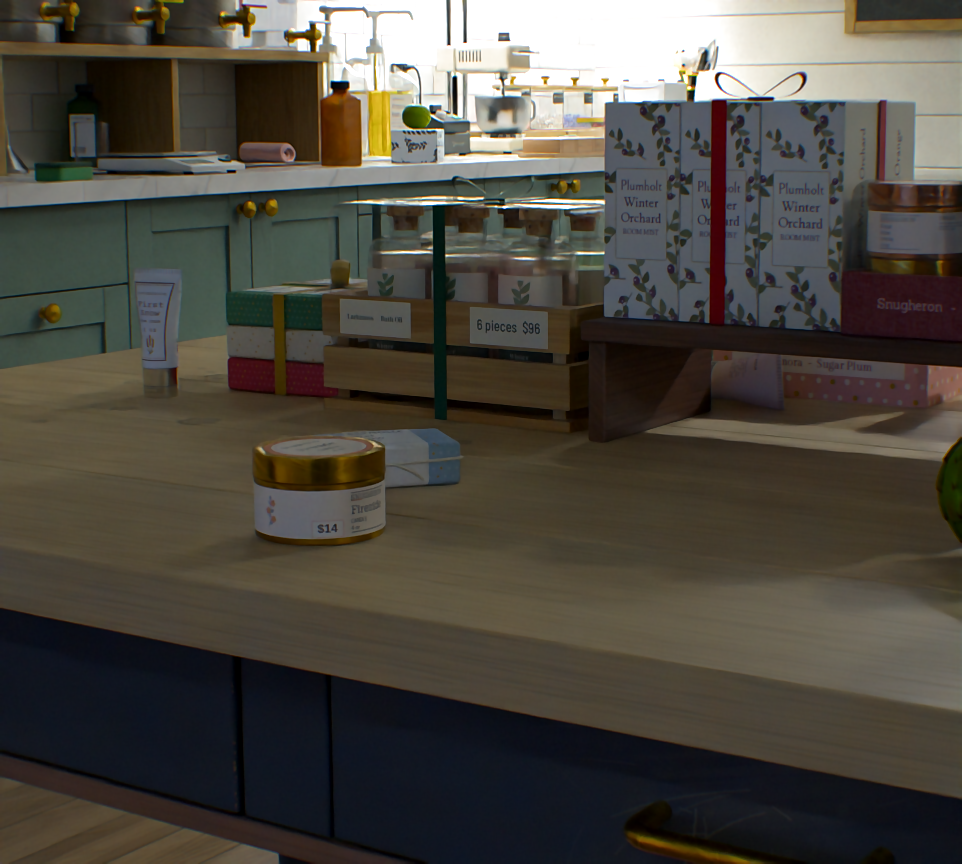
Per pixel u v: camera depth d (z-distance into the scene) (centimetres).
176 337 156.2
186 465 126.2
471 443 133.8
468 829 95.3
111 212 328.2
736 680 78.9
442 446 118.4
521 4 535.9
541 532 105.5
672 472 122.6
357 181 378.7
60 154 397.1
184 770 106.0
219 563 98.7
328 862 101.2
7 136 364.8
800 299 126.1
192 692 104.7
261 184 354.7
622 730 82.4
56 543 103.5
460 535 104.9
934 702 74.6
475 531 105.9
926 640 83.4
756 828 85.9
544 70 548.8
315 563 98.6
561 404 137.6
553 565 97.8
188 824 106.7
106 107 398.6
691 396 144.0
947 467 97.4
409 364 145.0
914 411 146.5
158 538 104.6
